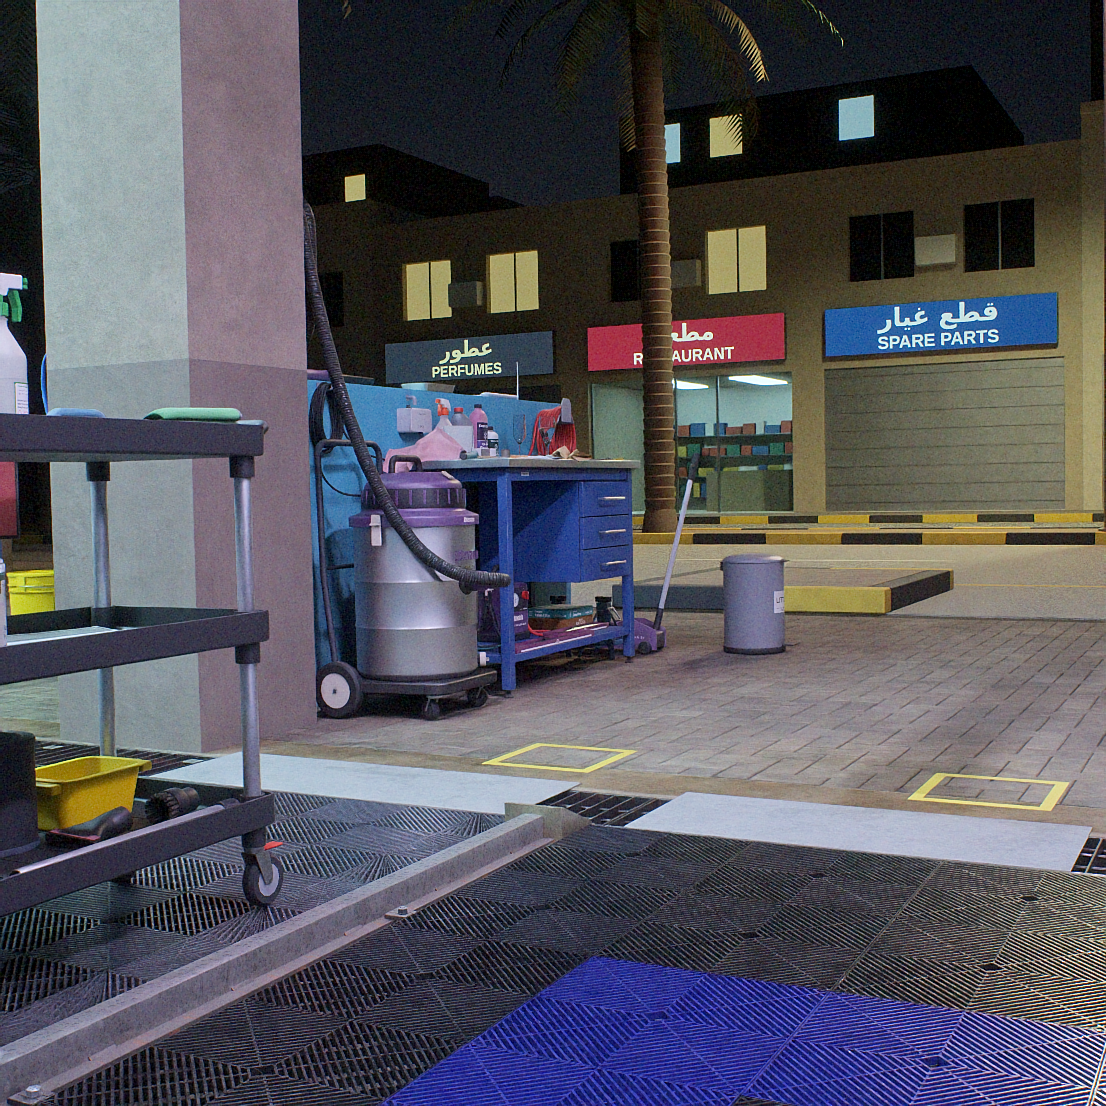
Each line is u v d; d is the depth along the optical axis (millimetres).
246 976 2215
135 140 4244
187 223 4180
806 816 3273
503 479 5209
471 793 3598
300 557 4676
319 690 4866
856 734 4350
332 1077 1827
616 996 2104
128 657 2245
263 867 2573
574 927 2437
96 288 4349
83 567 4435
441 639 4794
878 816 3256
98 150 4317
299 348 4666
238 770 3953
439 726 4656
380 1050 1944
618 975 2192
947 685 5346
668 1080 1798
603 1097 1757
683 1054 1884
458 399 6014
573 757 4074
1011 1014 1999
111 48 4272
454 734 4511
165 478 4256
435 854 2793
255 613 2525
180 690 4272
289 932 2314
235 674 4386
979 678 5511
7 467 2615
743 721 4632
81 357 4393
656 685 5510
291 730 4630
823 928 2400
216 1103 1756
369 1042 1954
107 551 2713
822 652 6472
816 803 3403
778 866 2799
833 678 5602
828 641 6911
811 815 3282
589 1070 1833
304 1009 2100
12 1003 2160
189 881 2789
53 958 2318
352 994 2130
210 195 4270
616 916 2498
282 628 4593
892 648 6565
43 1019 2056
